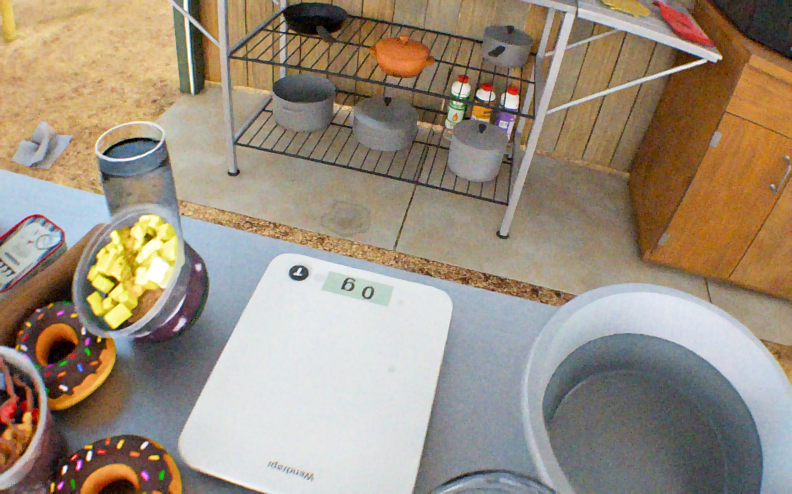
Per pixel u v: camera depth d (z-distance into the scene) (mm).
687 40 1300
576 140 2209
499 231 1902
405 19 2018
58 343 424
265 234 1758
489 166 1807
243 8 2107
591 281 1779
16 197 558
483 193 2047
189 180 1900
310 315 474
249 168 1988
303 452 382
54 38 2741
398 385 434
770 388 389
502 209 1993
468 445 422
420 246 1798
